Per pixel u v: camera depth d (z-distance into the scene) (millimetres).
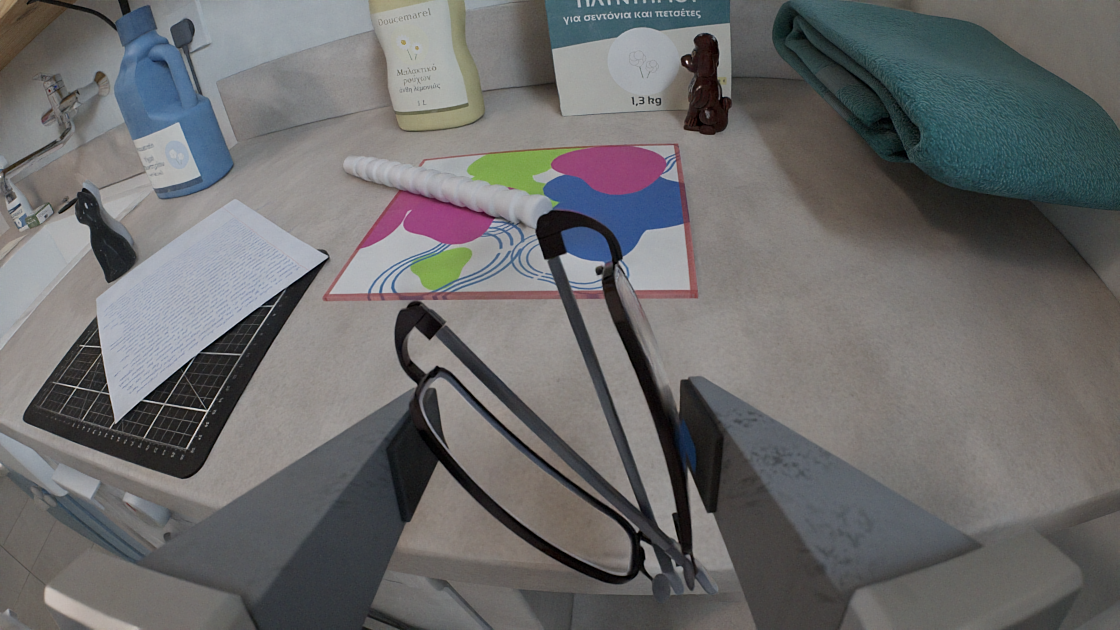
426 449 113
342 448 88
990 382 208
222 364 299
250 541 56
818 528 55
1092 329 213
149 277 418
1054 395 189
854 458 198
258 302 345
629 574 107
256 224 458
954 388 212
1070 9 220
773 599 60
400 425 102
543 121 539
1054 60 261
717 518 93
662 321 282
